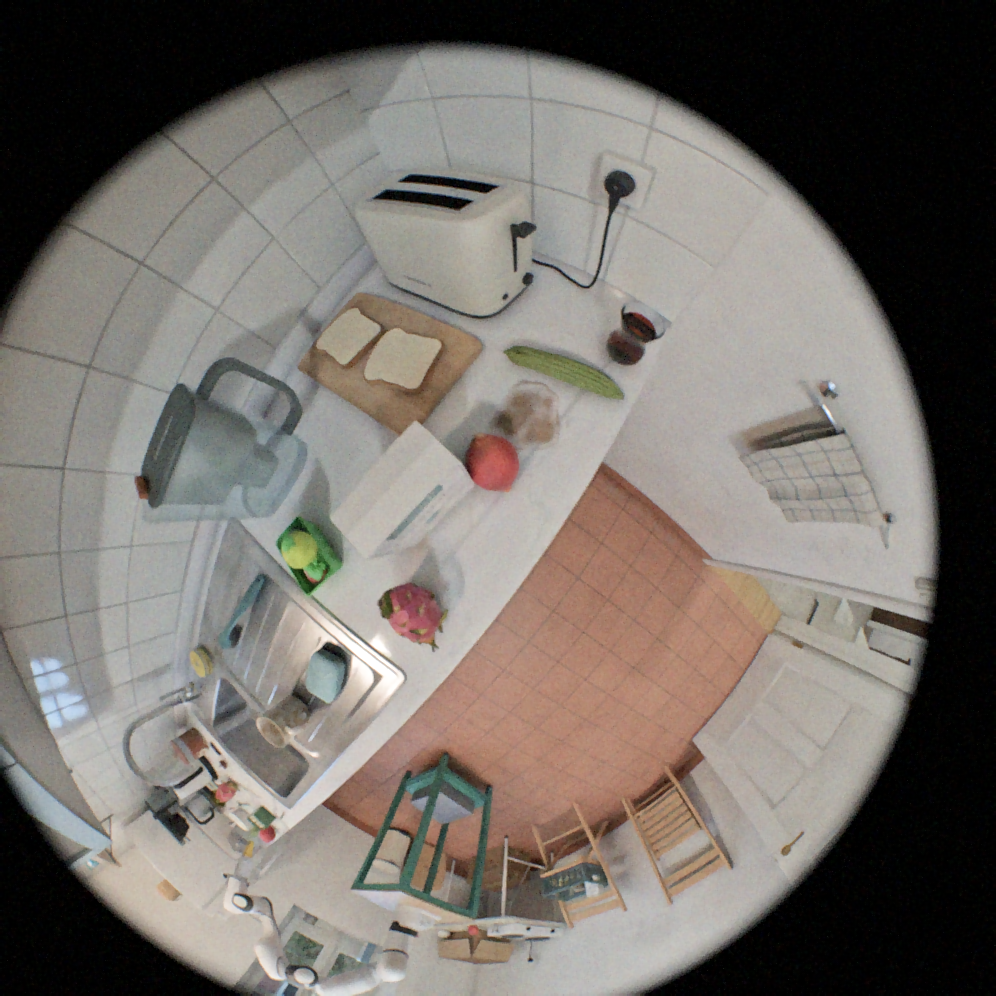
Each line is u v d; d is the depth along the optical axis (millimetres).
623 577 1163
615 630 1181
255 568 497
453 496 336
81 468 183
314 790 522
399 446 247
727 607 1020
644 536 1130
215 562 519
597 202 172
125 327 146
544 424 366
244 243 201
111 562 292
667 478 793
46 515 142
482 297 314
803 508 270
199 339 264
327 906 761
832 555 268
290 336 397
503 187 169
